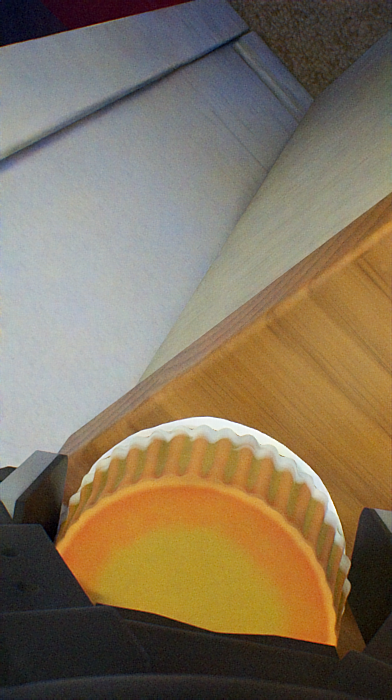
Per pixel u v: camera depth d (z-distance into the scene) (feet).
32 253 1.268
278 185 1.797
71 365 1.174
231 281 1.235
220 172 2.145
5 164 1.364
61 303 1.247
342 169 1.274
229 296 1.143
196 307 1.297
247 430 0.514
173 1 3.348
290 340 0.748
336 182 1.218
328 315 0.721
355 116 1.717
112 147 1.727
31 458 0.471
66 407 1.111
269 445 0.488
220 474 0.422
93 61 1.820
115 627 0.213
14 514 0.386
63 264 1.316
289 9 3.263
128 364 1.286
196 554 0.412
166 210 1.743
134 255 1.515
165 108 2.119
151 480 0.414
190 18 2.692
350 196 1.043
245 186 2.230
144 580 0.414
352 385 0.754
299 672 0.257
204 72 2.592
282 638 0.287
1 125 1.345
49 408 1.083
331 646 0.287
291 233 1.164
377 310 0.704
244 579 0.408
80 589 0.251
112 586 0.417
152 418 0.854
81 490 0.482
